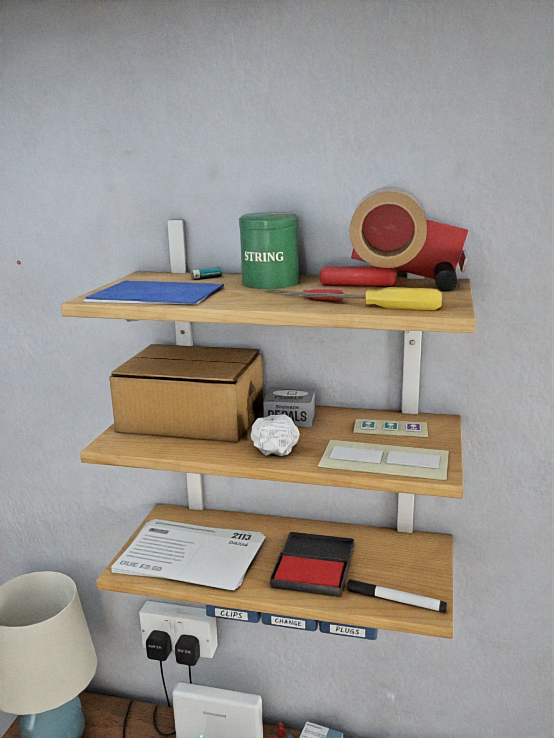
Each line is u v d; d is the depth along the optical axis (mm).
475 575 1162
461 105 935
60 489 1313
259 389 1096
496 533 1128
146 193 1081
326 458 935
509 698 1225
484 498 1113
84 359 1207
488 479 1101
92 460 977
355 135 980
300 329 1094
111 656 1423
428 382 1072
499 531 1125
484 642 1200
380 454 937
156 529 1169
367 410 1101
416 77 937
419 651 1238
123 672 1430
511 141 935
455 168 962
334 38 945
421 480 874
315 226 1035
